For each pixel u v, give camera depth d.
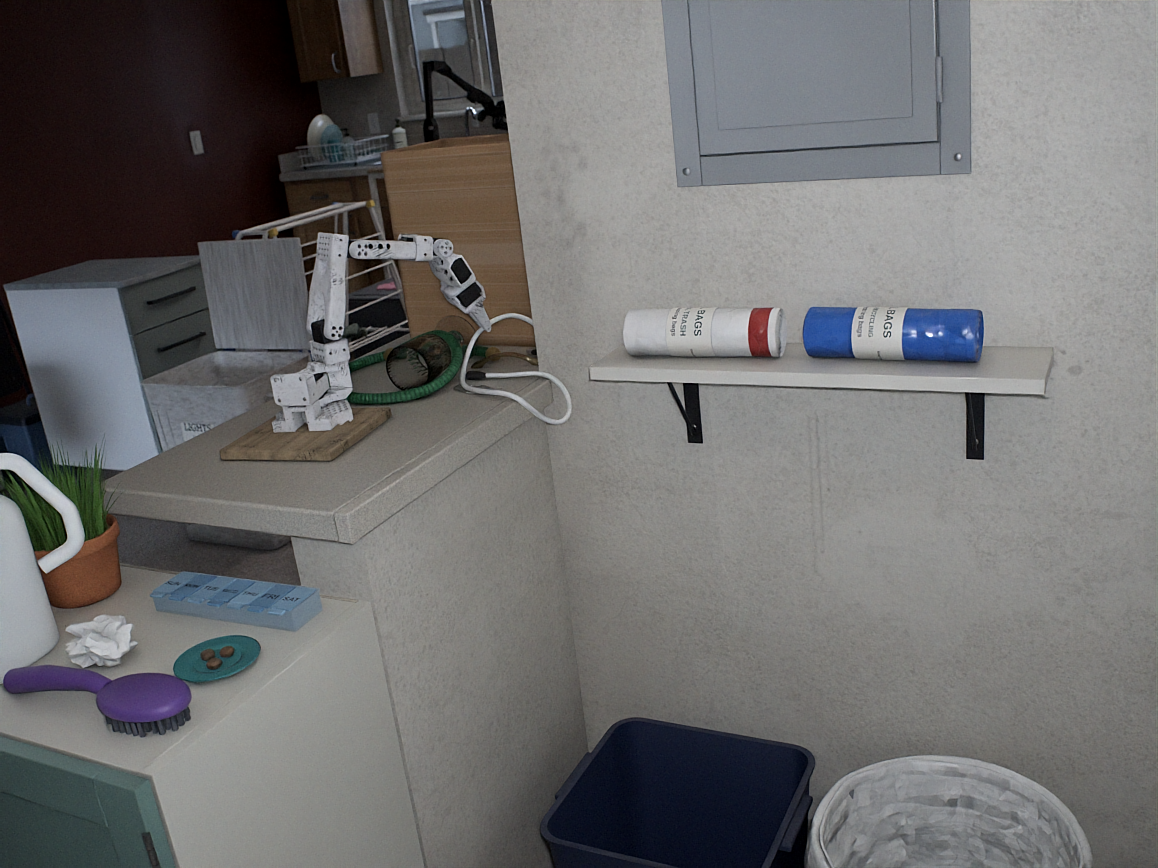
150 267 3.781
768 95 1.343
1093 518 1.355
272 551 3.449
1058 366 1.312
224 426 1.594
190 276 3.853
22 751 1.023
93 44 5.022
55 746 1.022
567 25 1.437
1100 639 1.404
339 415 1.484
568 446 1.666
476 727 1.531
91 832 1.019
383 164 1.839
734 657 1.666
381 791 1.270
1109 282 1.255
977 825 1.506
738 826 1.690
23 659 1.163
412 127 6.241
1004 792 1.460
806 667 1.615
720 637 1.664
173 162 5.492
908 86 1.268
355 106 6.361
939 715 1.545
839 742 1.635
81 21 4.955
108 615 1.185
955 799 1.509
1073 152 1.225
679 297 1.501
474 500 1.498
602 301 1.555
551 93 1.480
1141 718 1.415
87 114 5.017
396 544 1.342
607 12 1.407
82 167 5.011
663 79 1.405
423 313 1.908
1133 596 1.366
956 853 1.536
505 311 1.822
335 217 4.056
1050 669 1.448
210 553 3.489
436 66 5.025
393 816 1.294
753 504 1.561
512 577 1.602
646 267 1.507
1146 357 1.264
